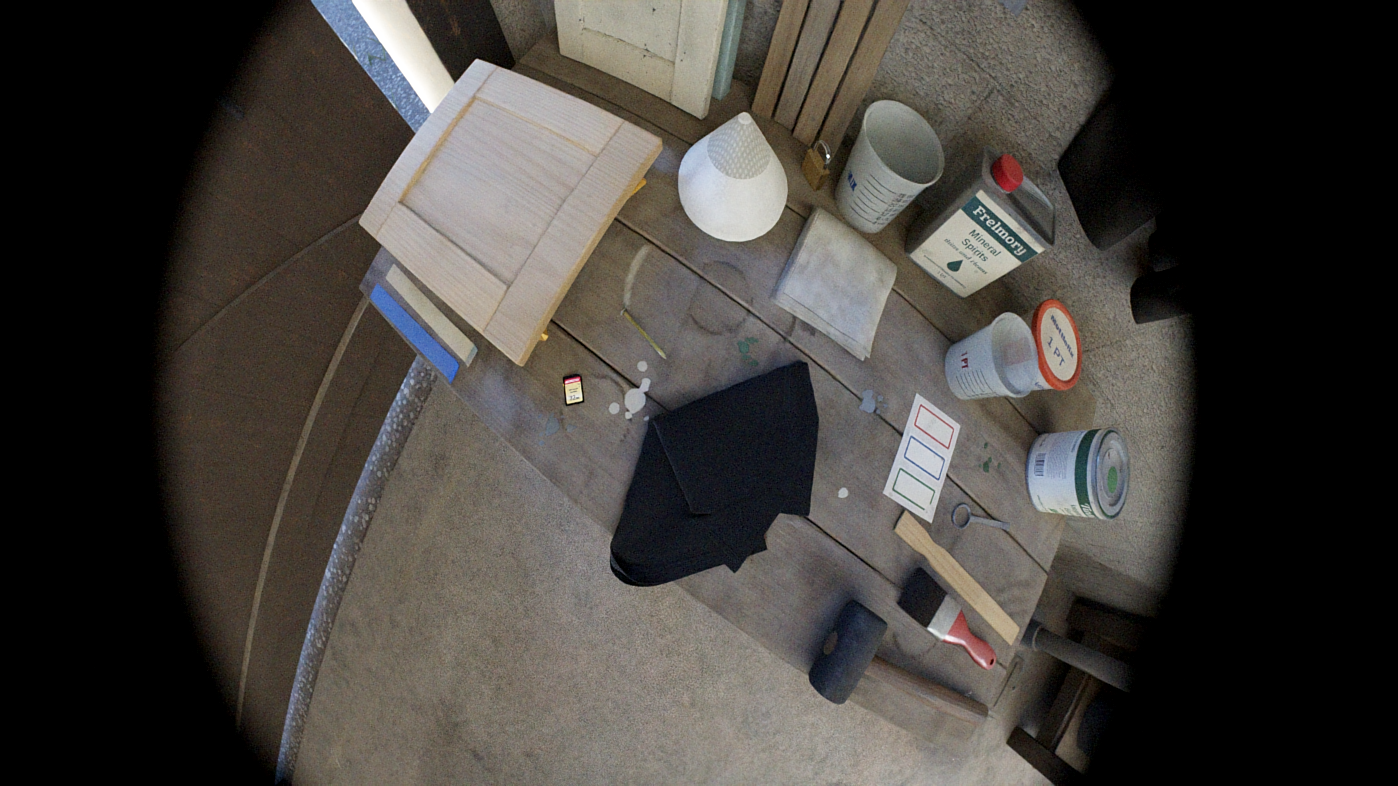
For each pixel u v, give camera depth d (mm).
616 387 440
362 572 1155
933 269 432
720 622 1112
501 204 407
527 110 416
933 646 387
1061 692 878
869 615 350
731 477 416
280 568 843
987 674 375
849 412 429
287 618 957
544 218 402
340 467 1048
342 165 628
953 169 398
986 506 406
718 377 438
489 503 1178
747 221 430
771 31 411
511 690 1095
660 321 448
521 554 1155
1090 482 292
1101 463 286
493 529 1167
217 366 505
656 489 414
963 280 409
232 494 628
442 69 505
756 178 395
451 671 1105
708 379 438
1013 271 436
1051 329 351
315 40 410
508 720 1080
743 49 464
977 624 387
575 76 503
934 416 422
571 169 409
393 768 1043
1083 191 243
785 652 396
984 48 249
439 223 408
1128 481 282
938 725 370
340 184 648
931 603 380
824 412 430
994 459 413
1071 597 1041
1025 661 971
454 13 440
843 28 327
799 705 1064
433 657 1112
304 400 806
